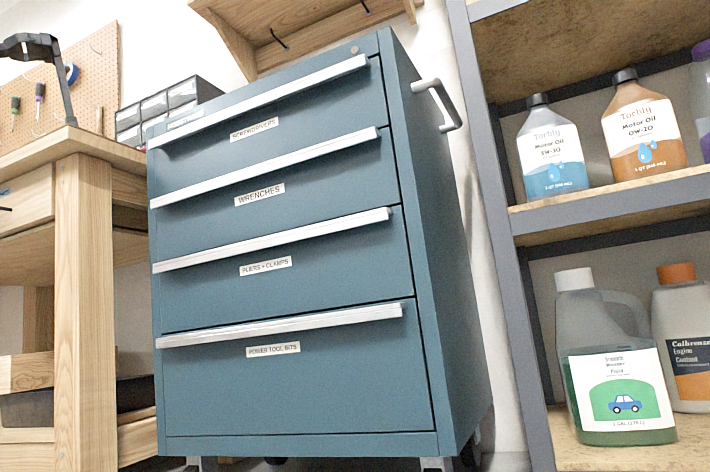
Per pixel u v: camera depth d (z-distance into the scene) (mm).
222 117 936
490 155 721
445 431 699
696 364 782
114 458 964
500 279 692
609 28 890
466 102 749
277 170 897
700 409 774
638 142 715
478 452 1018
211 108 1000
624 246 1027
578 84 1087
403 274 758
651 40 951
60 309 979
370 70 833
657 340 830
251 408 856
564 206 667
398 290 758
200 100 1456
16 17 2334
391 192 785
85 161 1036
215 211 955
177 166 1021
